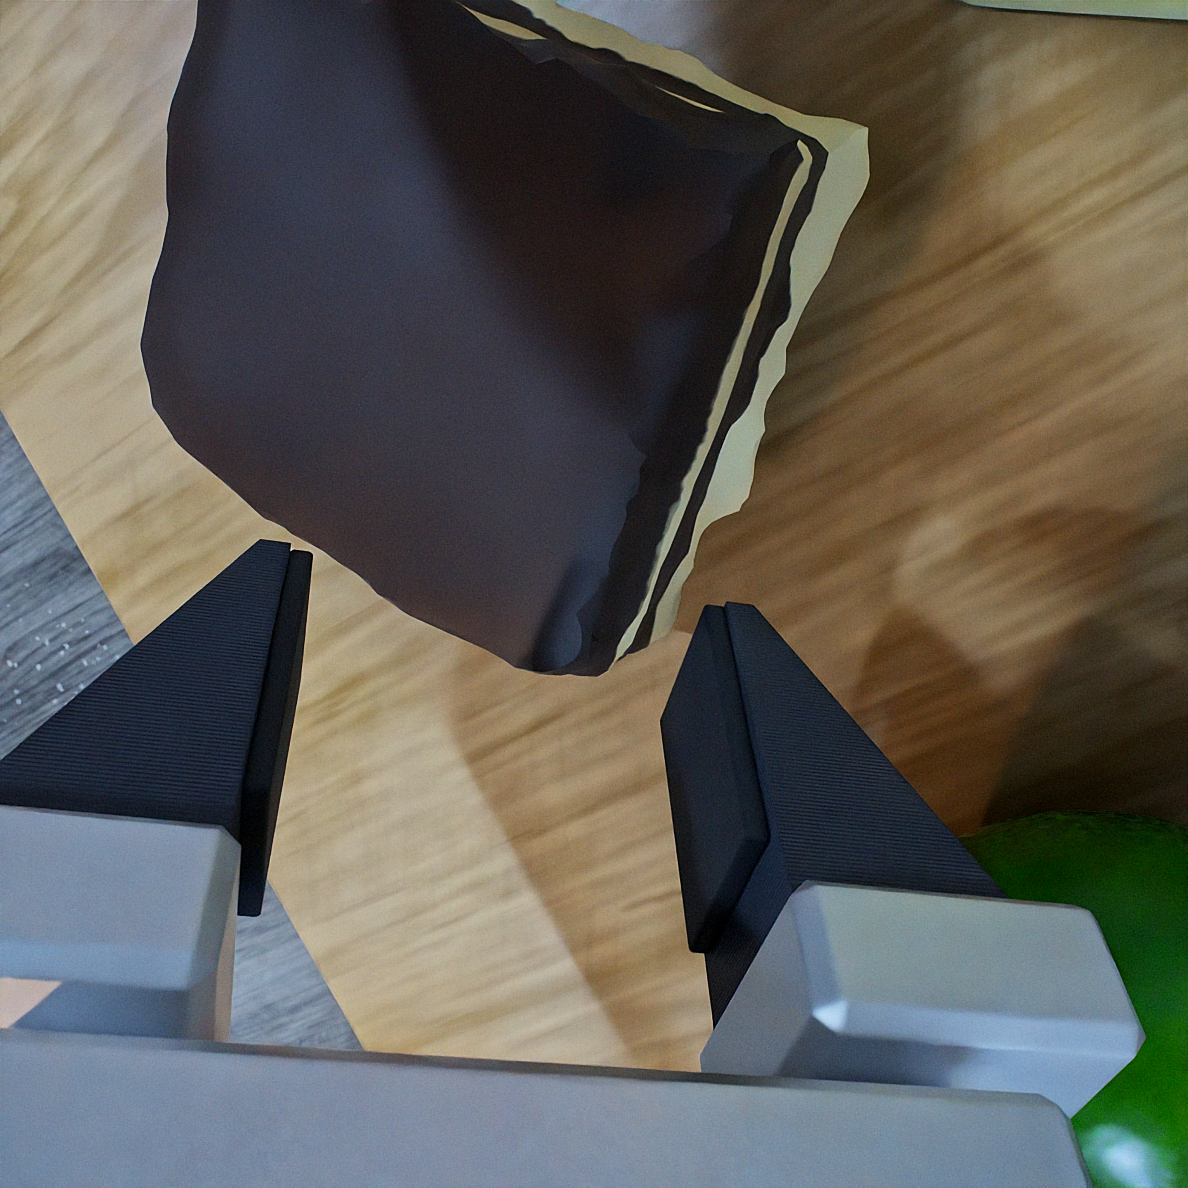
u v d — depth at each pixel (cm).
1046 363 16.6
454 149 12.8
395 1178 6.1
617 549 13.5
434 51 12.7
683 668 11.8
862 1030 7.9
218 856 7.7
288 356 14.4
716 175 11.8
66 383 21.8
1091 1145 13.2
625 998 20.9
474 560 14.1
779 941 8.7
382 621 20.8
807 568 18.3
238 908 9.7
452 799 21.2
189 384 15.2
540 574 13.7
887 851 9.4
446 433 13.8
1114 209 16.0
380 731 21.3
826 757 10.0
